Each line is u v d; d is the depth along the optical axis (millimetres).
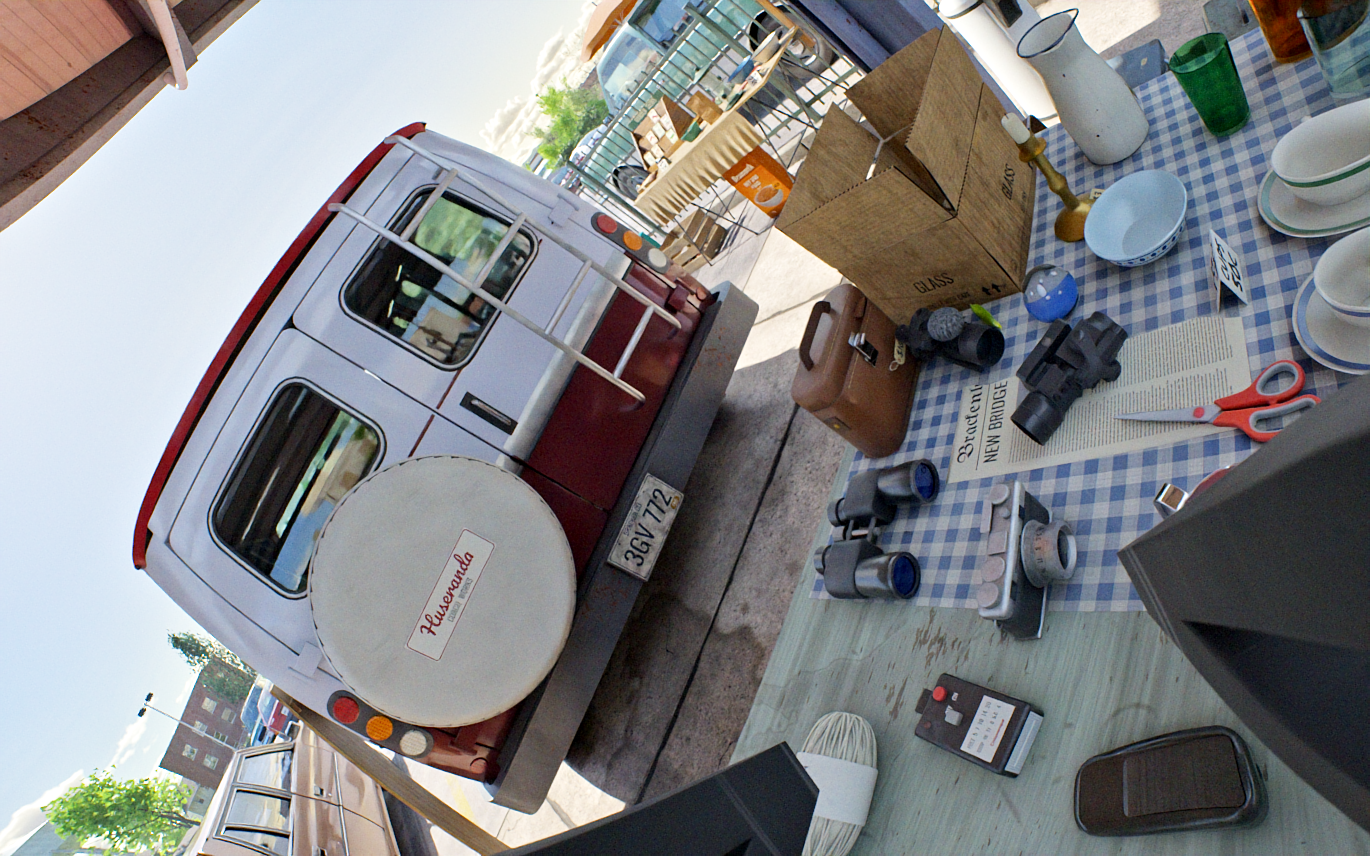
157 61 2912
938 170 679
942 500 700
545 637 1626
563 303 1951
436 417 1809
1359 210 395
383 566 1440
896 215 734
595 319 2120
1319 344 376
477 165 2011
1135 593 450
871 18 1651
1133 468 511
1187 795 305
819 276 3121
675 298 2284
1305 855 268
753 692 1910
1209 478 354
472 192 1974
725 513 2653
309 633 1546
